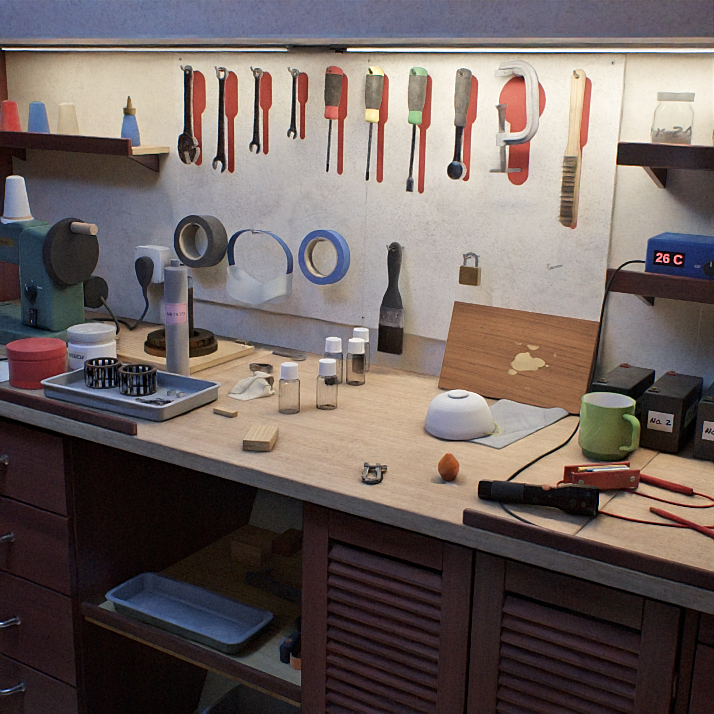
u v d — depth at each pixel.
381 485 1.485
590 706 1.344
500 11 1.550
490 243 1.912
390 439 1.678
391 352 2.027
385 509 1.420
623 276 1.659
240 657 1.773
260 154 2.155
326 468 1.545
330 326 2.168
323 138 2.062
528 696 1.396
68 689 1.940
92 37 1.972
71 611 1.885
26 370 1.890
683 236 1.675
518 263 1.890
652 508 1.409
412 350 2.070
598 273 1.811
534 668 1.382
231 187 2.215
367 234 2.054
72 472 1.828
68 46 2.228
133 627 1.827
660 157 1.587
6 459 1.888
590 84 1.748
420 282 2.011
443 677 1.458
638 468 1.574
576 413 1.815
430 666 1.471
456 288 1.970
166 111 2.287
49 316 2.124
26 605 1.956
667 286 1.624
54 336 2.116
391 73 1.949
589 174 1.783
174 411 1.755
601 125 1.753
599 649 1.318
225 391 1.918
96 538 1.905
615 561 1.249
